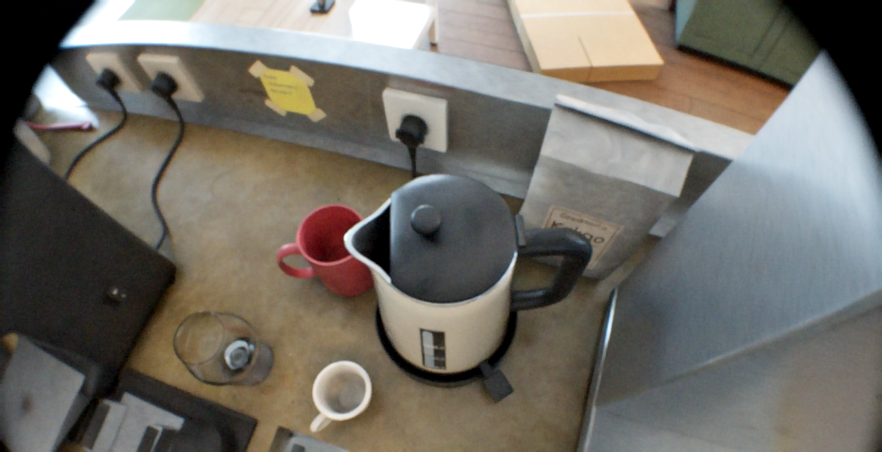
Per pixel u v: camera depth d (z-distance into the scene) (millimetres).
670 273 336
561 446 468
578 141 353
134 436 467
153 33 528
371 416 485
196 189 605
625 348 395
